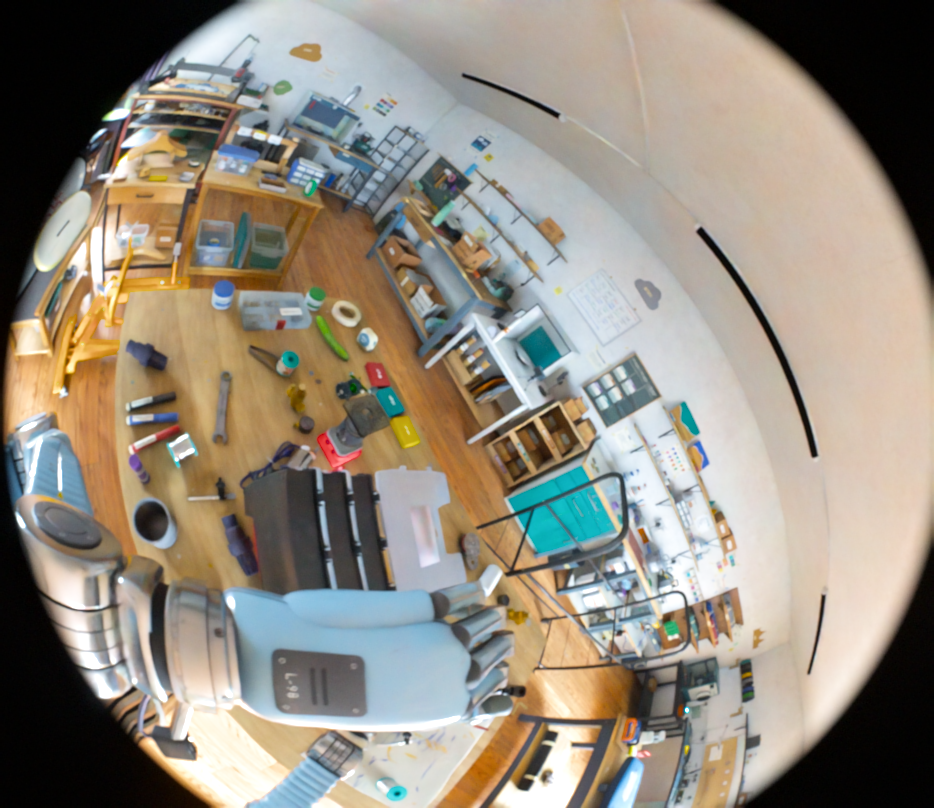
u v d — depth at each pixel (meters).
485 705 0.113
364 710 0.067
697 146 0.520
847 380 0.398
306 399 0.683
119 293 0.418
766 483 1.639
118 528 0.414
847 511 0.467
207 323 0.510
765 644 1.409
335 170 2.780
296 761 0.156
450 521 0.846
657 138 0.688
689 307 1.881
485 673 0.111
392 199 3.395
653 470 2.274
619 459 2.442
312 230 2.386
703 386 1.931
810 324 0.540
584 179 2.020
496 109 1.916
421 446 0.928
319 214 2.633
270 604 0.080
